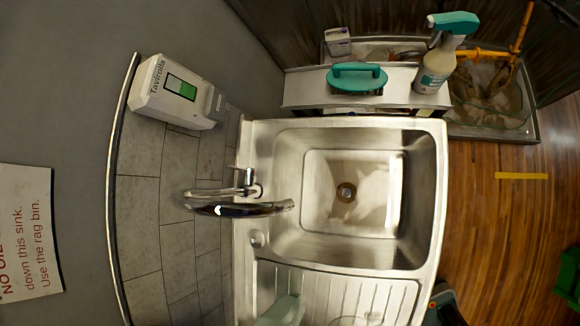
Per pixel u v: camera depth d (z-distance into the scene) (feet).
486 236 3.054
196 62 1.257
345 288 1.537
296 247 2.020
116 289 0.637
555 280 1.718
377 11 3.389
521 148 2.860
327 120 1.765
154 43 0.877
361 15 3.625
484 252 3.007
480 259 3.019
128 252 0.774
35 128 0.329
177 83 0.859
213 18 1.323
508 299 2.396
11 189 0.221
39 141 0.353
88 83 0.551
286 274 1.754
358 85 1.397
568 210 1.913
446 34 0.729
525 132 2.747
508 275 2.573
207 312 1.318
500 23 2.258
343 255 1.813
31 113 0.302
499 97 3.098
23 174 0.279
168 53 0.999
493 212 3.063
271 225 1.906
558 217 2.082
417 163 1.915
